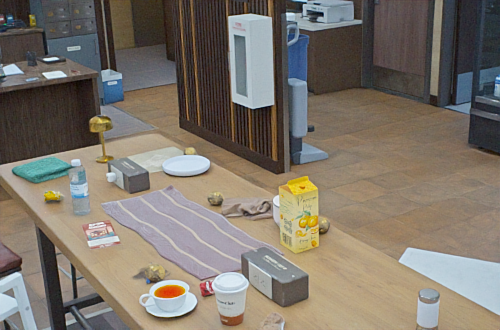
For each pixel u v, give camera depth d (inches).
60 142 234.02
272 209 99.88
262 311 76.37
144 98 314.44
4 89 204.53
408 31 291.87
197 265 86.57
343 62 310.84
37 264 168.50
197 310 77.07
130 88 333.34
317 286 80.91
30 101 225.00
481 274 94.59
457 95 281.94
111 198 108.30
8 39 274.64
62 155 128.61
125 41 428.59
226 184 111.93
